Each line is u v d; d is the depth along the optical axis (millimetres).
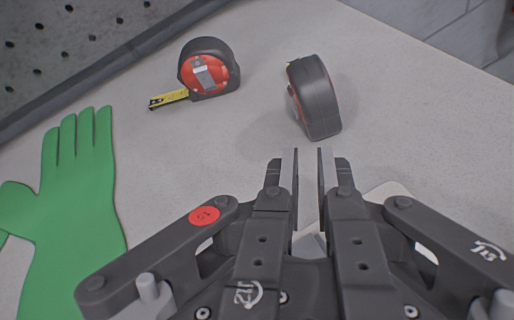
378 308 70
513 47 868
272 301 74
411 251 114
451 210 211
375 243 91
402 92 278
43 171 384
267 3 441
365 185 241
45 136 428
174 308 100
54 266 294
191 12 474
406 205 109
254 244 95
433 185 224
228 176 290
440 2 664
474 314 83
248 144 304
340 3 384
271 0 442
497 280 82
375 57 313
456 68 274
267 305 74
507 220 197
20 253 323
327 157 148
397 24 651
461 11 705
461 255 91
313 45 356
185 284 110
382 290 75
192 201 287
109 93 446
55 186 361
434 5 662
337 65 325
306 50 355
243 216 123
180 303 111
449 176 224
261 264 90
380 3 604
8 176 412
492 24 774
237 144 309
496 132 230
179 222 115
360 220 100
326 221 125
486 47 819
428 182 226
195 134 337
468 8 708
